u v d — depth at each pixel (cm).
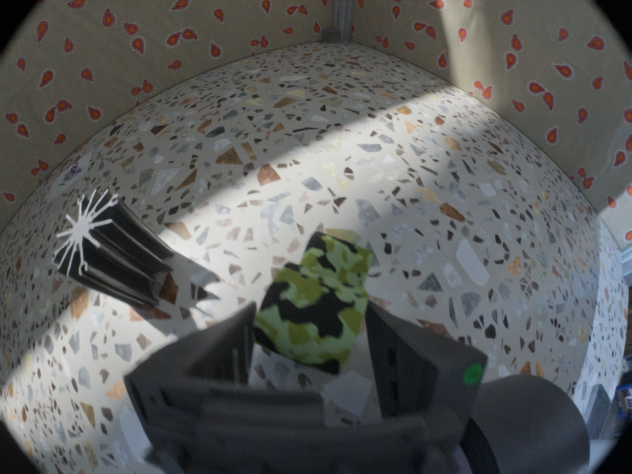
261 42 39.9
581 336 12.9
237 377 8.6
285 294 10.9
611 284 15.5
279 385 13.2
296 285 11.3
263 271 17.2
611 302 14.1
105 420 9.6
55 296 14.3
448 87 36.8
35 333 11.5
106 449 8.1
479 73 31.2
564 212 21.7
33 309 12.8
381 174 22.5
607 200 19.4
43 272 15.3
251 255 17.8
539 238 19.3
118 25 17.8
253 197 20.7
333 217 19.7
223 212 19.8
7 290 12.7
